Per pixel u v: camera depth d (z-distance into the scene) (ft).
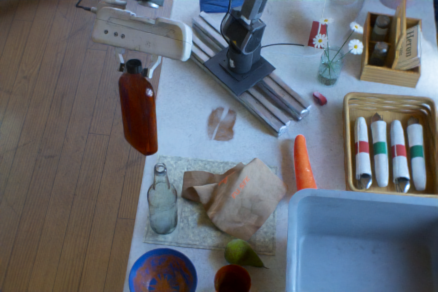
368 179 5.692
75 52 9.509
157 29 4.593
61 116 8.953
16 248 7.983
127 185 8.459
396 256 5.438
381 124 5.937
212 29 6.437
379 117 6.020
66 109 9.013
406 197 5.168
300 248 5.445
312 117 6.117
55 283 7.780
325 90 6.276
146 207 5.602
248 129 6.028
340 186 5.763
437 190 5.654
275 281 5.309
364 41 6.446
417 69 6.243
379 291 5.283
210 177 5.720
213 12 6.703
